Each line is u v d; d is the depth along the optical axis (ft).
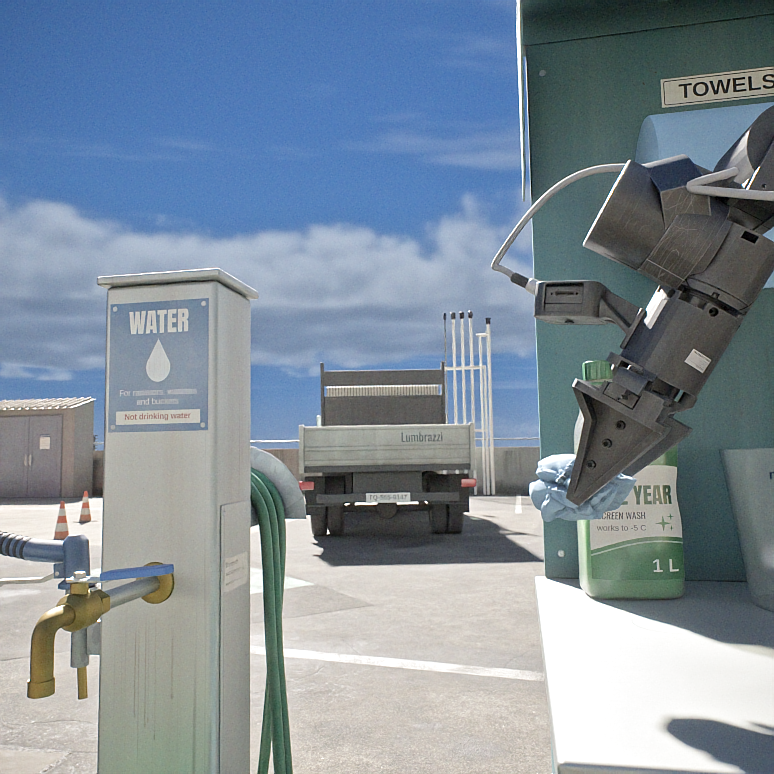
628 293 2.672
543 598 2.291
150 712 2.745
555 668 1.555
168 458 2.823
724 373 2.579
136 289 2.919
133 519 2.831
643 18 2.751
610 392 1.297
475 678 10.595
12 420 62.081
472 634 13.143
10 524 36.728
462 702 9.592
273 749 3.115
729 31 2.681
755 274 1.378
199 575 2.753
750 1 2.675
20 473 61.457
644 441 1.344
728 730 1.199
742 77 2.655
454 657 11.695
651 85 2.723
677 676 1.487
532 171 2.787
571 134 2.769
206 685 2.708
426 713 9.211
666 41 2.726
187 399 2.827
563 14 2.814
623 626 1.913
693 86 2.689
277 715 3.125
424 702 9.616
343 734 8.568
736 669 1.527
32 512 44.674
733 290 1.381
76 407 61.135
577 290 1.552
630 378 1.277
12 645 12.893
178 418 2.828
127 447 2.864
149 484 2.830
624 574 2.222
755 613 2.036
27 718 9.273
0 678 10.984
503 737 8.398
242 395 3.079
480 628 13.578
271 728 3.129
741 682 1.442
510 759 7.796
